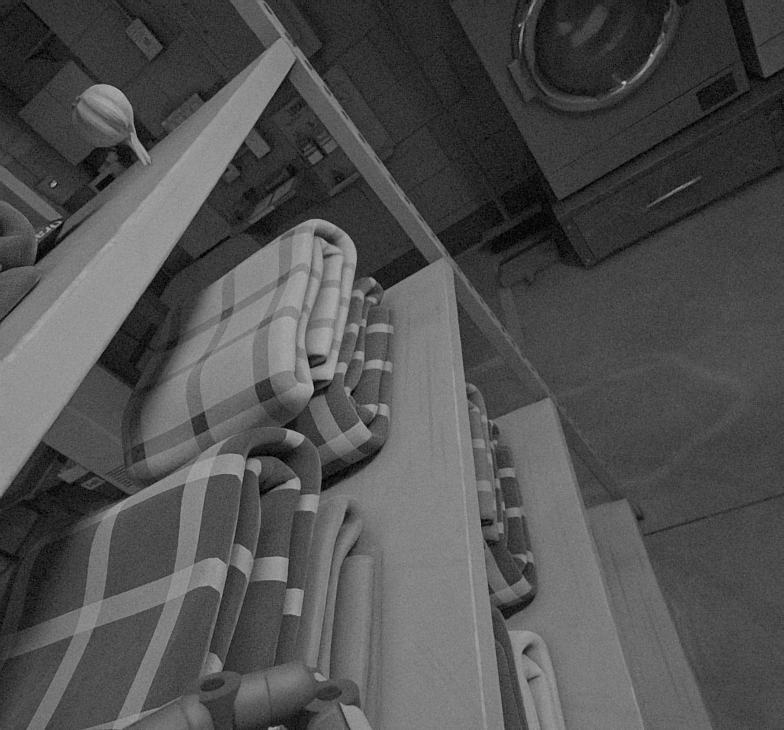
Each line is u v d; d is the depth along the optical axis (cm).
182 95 240.2
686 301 174.6
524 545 90.3
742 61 187.7
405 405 72.3
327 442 66.3
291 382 60.5
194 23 212.8
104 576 47.1
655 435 150.0
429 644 47.9
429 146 249.8
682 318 171.0
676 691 102.8
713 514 128.7
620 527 128.0
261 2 73.3
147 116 246.0
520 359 107.2
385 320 84.8
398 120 243.4
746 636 110.9
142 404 73.1
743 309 160.6
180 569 42.2
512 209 266.9
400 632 50.4
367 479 66.9
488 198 263.9
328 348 66.9
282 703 17.3
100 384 293.6
